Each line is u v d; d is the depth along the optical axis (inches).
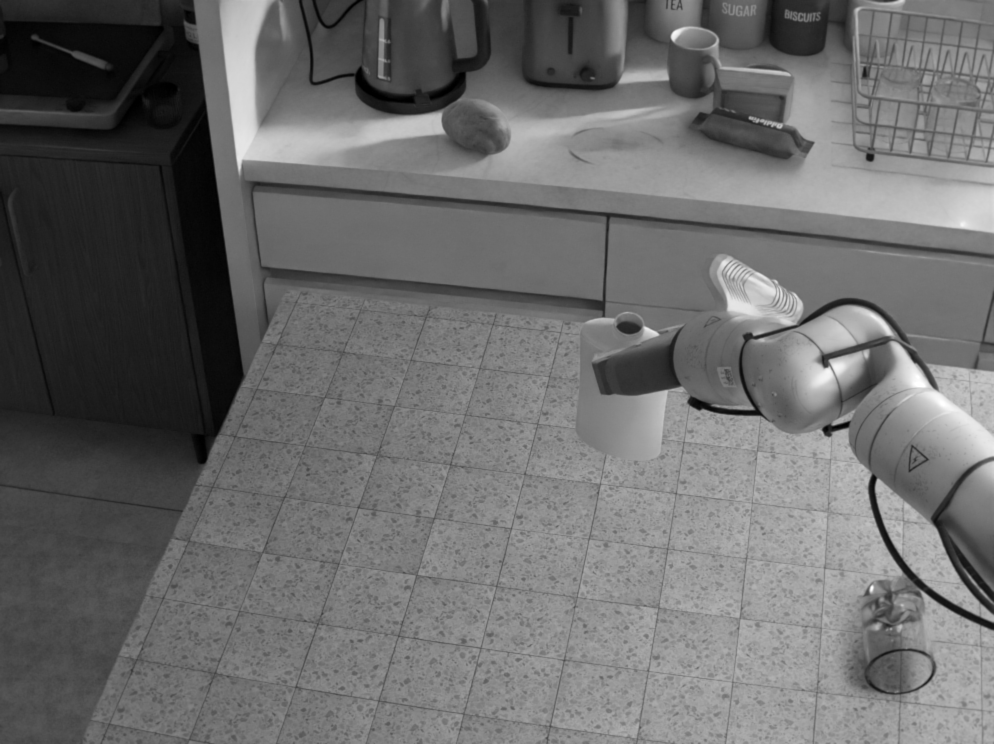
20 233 107.12
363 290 99.84
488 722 63.57
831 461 74.83
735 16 100.99
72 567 116.07
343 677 65.42
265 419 77.64
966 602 67.81
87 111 103.04
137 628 67.46
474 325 82.98
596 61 96.84
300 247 98.03
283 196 95.58
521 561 70.31
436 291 100.83
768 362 41.47
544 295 99.47
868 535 71.09
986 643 65.98
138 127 104.50
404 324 83.12
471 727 63.39
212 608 68.35
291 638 67.05
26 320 114.48
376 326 83.02
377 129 95.47
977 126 95.64
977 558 35.81
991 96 96.77
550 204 91.50
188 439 127.00
